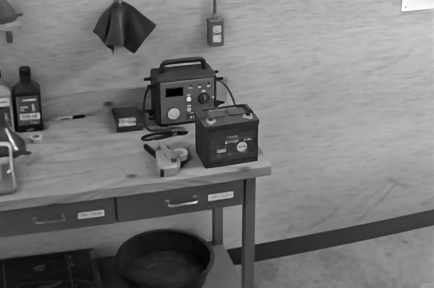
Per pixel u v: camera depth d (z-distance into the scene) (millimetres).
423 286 1250
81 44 3016
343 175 3636
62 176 2666
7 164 2709
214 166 2770
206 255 3238
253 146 2803
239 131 2764
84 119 3072
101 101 3101
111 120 3076
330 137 3543
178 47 3158
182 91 3010
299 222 3638
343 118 3534
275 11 3254
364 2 3384
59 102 3042
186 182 2708
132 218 2720
